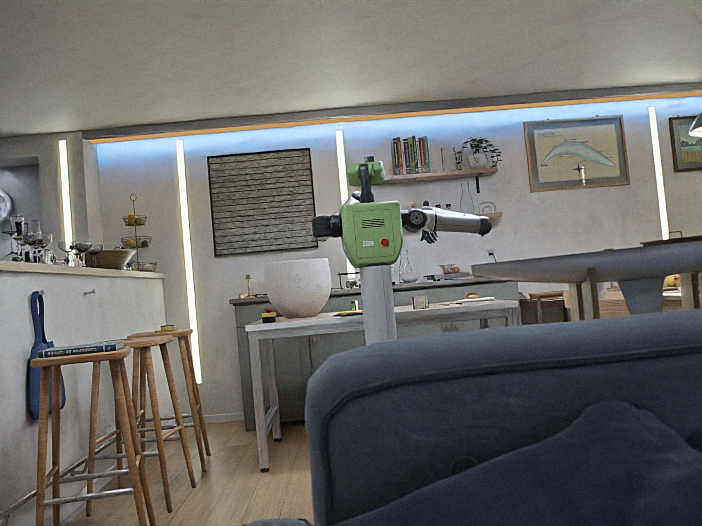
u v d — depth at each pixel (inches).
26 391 103.66
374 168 120.75
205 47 129.77
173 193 191.89
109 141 186.49
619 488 22.04
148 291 175.92
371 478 27.22
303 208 191.27
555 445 24.96
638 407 26.79
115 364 93.08
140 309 167.50
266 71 147.41
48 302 114.66
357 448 27.01
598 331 28.55
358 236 116.19
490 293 175.35
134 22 114.82
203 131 185.43
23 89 143.27
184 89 154.60
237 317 173.62
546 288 193.24
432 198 193.52
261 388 132.55
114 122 176.62
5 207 189.69
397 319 133.73
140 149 192.17
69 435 118.14
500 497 23.22
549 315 192.95
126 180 191.73
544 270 43.27
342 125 193.76
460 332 30.34
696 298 45.57
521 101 184.75
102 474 101.00
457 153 194.20
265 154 191.66
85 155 182.29
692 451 23.41
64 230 179.63
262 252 190.23
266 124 184.17
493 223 193.63
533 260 43.22
